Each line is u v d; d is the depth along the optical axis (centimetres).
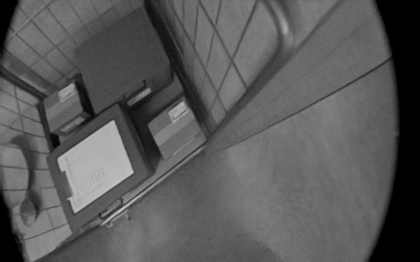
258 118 52.7
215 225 178.3
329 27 22.7
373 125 209.8
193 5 64.3
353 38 20.1
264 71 30.1
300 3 26.8
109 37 85.4
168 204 178.5
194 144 101.6
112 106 80.4
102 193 73.7
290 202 186.8
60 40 83.7
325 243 181.8
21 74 80.4
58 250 62.2
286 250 178.4
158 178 101.6
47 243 88.6
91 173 74.6
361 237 184.9
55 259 160.6
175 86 106.3
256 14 37.4
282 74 35.8
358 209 190.3
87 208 72.4
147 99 103.0
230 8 44.9
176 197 180.1
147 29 87.4
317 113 205.6
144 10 89.3
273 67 27.5
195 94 120.8
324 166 195.8
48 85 99.5
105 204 73.5
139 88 87.6
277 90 39.4
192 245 173.7
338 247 181.7
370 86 219.1
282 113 74.4
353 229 186.0
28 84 81.7
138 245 170.2
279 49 24.7
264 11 34.9
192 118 90.6
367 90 217.5
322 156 197.5
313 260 178.1
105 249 167.1
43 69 88.9
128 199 94.5
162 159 99.1
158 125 88.9
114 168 75.7
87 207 72.4
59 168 73.9
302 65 30.1
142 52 85.2
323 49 25.0
